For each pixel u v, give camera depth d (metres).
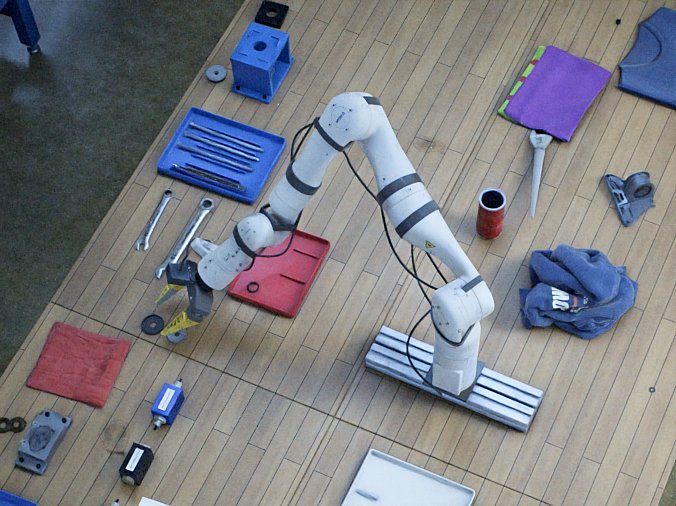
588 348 2.955
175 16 4.521
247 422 2.870
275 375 2.919
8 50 4.452
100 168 4.249
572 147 3.190
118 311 2.985
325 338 2.960
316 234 3.078
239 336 2.961
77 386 2.895
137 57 4.444
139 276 3.025
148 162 3.161
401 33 3.336
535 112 3.220
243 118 3.219
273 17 3.340
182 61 4.438
